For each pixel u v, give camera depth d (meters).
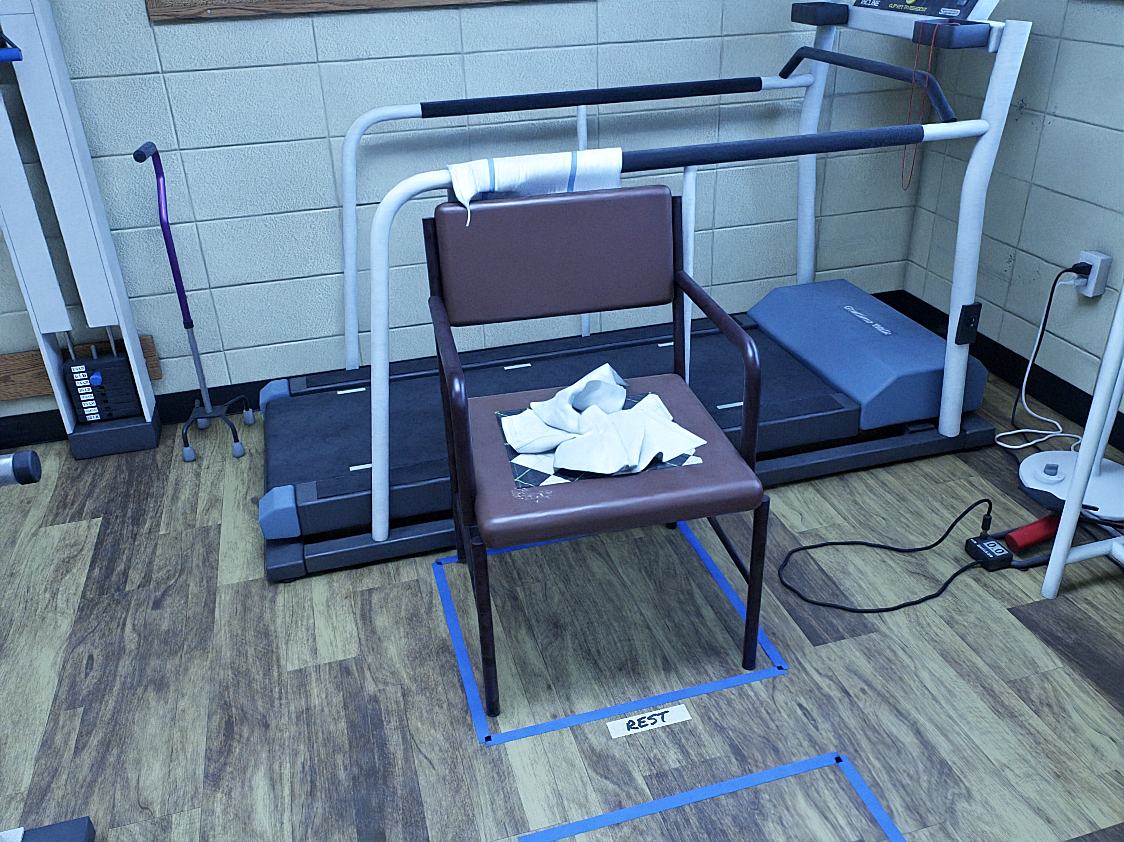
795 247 3.261
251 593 2.151
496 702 1.782
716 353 2.872
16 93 2.400
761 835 1.548
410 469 2.293
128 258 2.657
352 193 2.623
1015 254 2.887
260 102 2.572
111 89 2.456
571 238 1.934
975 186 2.228
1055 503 2.135
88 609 2.116
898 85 3.094
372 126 2.683
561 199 1.908
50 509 2.489
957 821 1.561
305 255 2.794
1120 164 2.465
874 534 2.286
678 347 2.079
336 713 1.815
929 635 1.963
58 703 1.859
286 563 2.160
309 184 2.706
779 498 2.438
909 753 1.690
